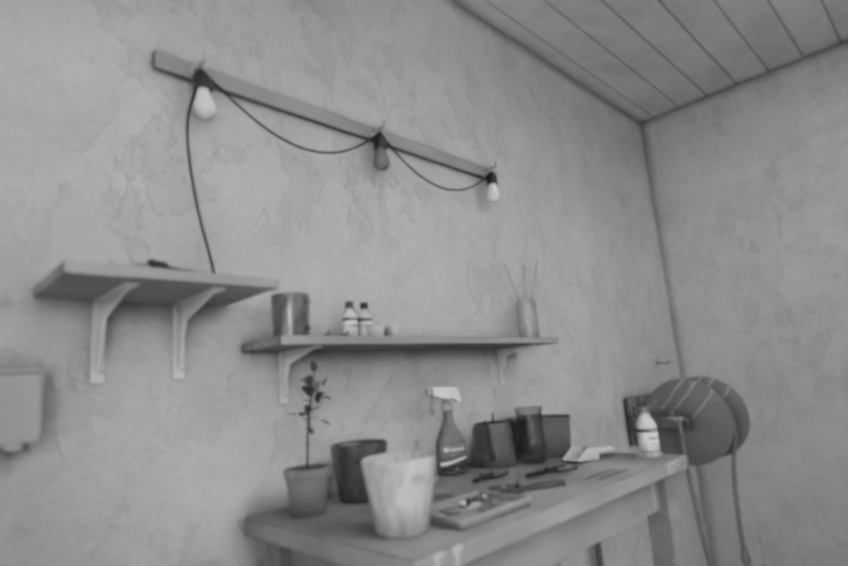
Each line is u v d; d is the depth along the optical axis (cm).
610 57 241.2
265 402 118.1
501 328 182.1
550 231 216.4
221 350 113.4
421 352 153.9
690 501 260.3
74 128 101.8
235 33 130.4
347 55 155.4
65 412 92.6
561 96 245.3
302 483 104.4
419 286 158.3
